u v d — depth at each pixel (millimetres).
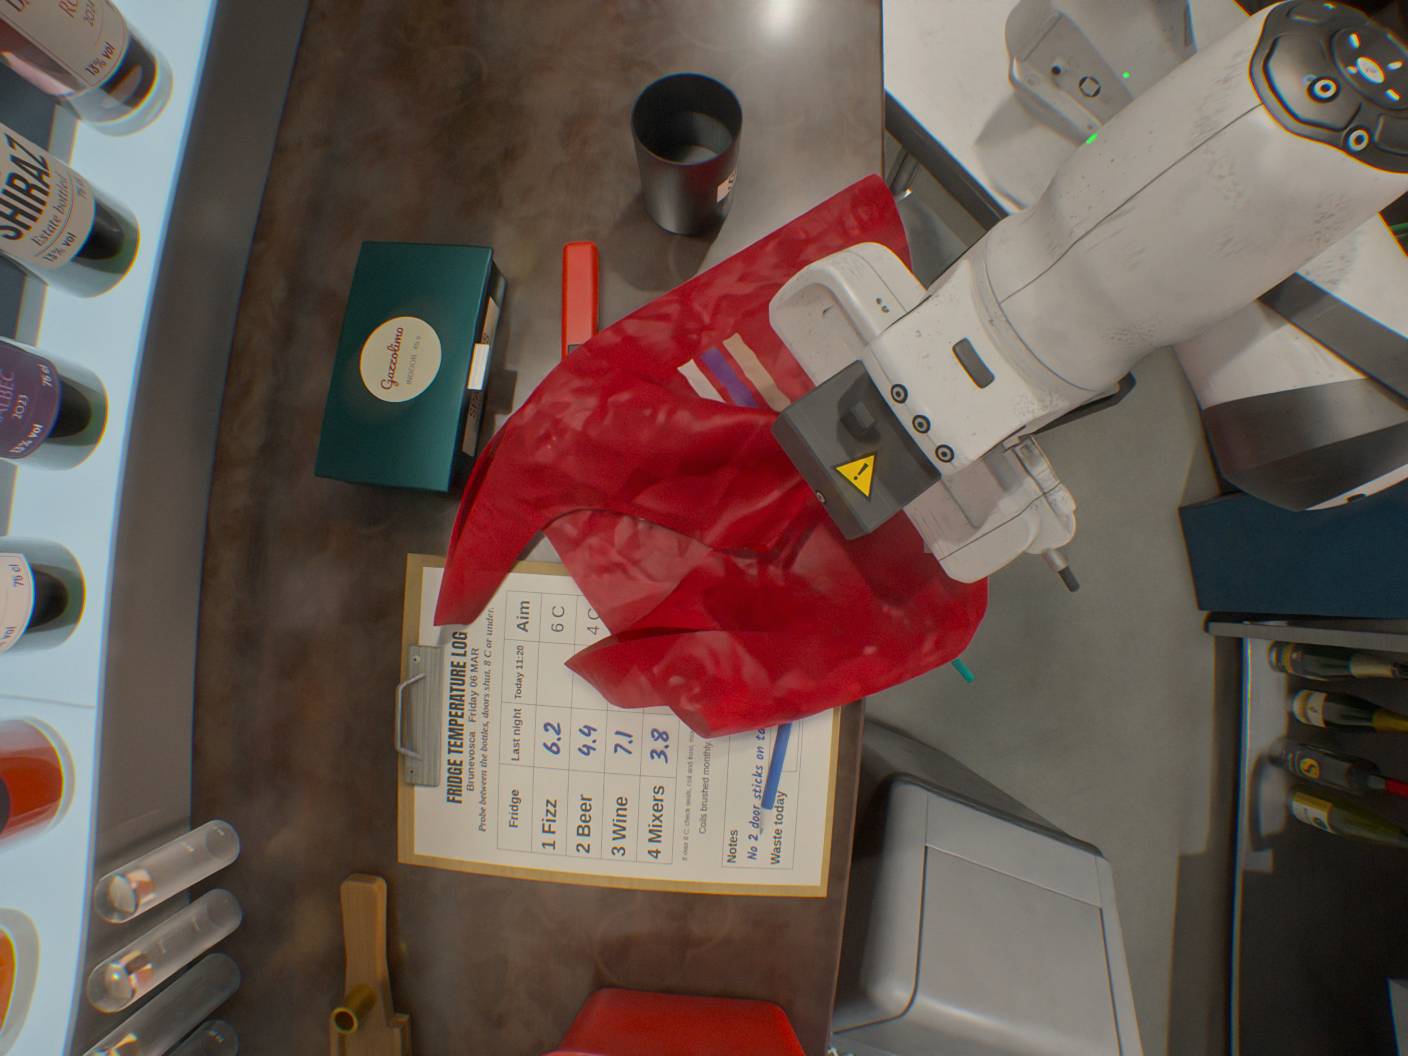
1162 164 198
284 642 489
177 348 442
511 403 502
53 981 378
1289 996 1306
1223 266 202
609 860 475
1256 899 1322
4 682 392
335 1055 445
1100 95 613
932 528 395
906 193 1434
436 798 478
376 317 457
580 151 517
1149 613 1508
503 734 481
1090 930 743
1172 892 1459
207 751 482
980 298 278
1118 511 1525
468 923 475
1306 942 1315
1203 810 1474
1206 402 286
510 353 505
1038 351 266
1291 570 1196
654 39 525
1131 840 1469
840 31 526
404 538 495
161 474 439
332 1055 445
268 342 505
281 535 495
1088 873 808
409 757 472
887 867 757
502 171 516
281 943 472
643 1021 420
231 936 472
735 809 478
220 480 497
